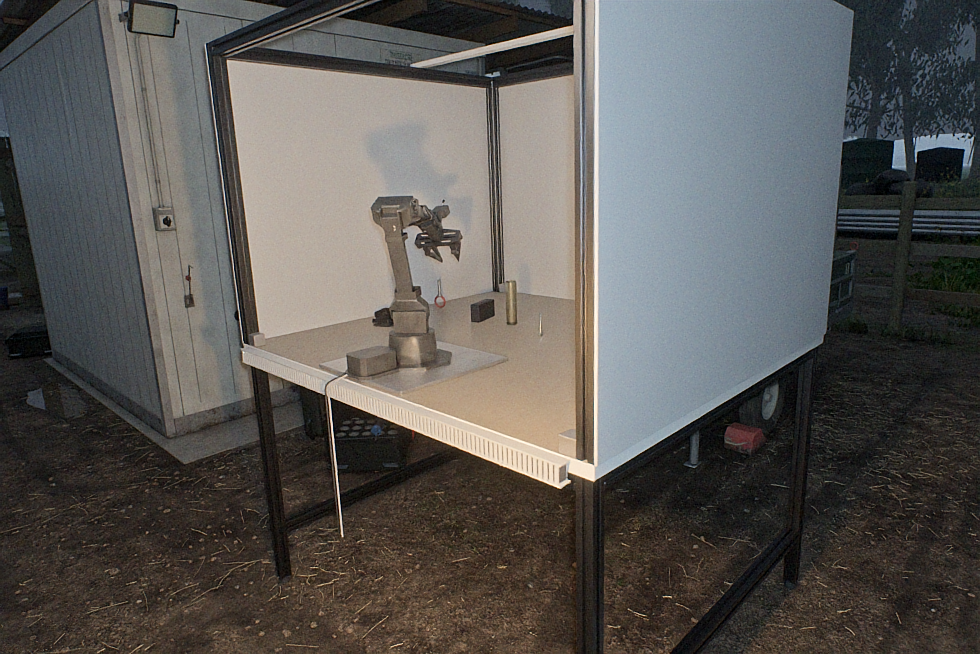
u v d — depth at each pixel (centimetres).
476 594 209.6
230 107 185.1
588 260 100.9
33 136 432.5
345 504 232.6
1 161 729.0
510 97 258.1
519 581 215.3
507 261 276.2
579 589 117.3
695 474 287.9
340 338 203.6
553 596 207.5
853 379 409.7
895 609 196.0
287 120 202.2
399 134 233.8
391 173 233.6
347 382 159.1
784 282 159.1
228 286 360.9
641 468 295.5
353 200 223.5
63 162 391.8
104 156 334.0
